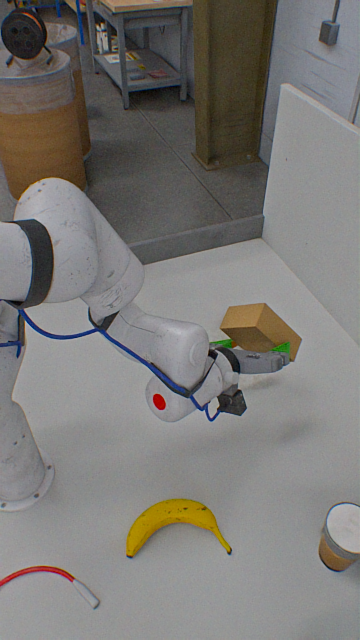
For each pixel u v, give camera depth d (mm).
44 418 965
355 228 1014
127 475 878
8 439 719
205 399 723
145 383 1028
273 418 967
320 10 2830
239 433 942
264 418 966
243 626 709
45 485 853
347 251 1058
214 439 932
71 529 809
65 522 817
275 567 767
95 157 3929
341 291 1117
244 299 1219
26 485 815
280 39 3259
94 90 4997
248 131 3845
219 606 728
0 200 3451
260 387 1022
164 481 870
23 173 3172
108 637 699
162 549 786
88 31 6569
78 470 885
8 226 422
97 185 3607
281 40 3251
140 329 696
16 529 808
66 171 3243
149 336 681
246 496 851
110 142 4127
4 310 685
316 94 3057
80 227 460
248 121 3786
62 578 755
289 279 1276
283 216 1271
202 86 3426
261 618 717
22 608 725
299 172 1151
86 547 788
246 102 3672
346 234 1046
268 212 1339
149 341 679
